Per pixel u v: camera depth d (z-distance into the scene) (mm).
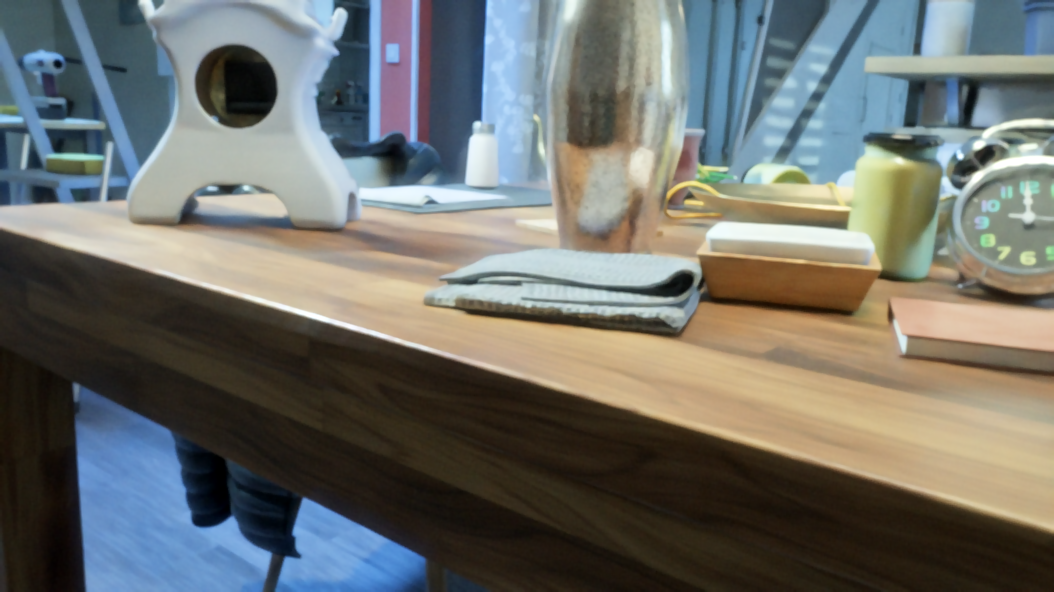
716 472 365
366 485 529
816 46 5323
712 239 618
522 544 451
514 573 458
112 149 2419
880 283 732
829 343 520
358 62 8494
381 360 495
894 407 404
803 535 344
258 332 571
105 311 724
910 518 316
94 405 2524
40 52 2836
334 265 703
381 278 657
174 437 1427
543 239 904
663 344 500
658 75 688
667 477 381
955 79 2374
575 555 429
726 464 362
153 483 2030
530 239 900
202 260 699
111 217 924
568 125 706
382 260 736
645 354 477
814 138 5537
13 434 938
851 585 340
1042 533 289
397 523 515
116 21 5765
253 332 575
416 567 1709
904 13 6502
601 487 406
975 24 7569
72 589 1019
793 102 5194
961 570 307
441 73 4186
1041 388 446
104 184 2416
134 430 2348
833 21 5466
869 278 585
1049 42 2117
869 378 450
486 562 470
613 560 414
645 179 711
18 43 6196
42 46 6321
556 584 440
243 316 580
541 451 426
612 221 720
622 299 551
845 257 592
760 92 4898
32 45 6268
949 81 2392
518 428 434
